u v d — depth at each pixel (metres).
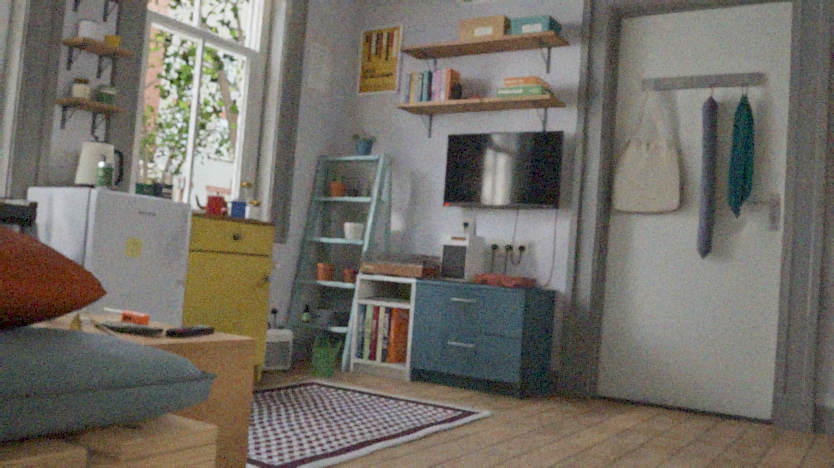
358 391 3.662
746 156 3.760
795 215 3.567
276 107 4.545
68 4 3.371
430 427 2.937
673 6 3.979
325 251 4.934
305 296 4.840
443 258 4.275
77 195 3.005
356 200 4.608
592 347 4.064
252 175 4.568
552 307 4.151
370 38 5.009
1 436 0.758
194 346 1.820
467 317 4.007
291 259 4.715
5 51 3.282
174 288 3.270
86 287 0.873
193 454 0.937
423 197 4.707
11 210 2.784
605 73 4.127
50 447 0.799
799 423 3.467
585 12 4.194
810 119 3.561
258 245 3.763
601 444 2.916
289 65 4.601
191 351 1.813
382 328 4.307
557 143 4.170
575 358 4.093
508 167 4.318
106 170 3.052
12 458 0.746
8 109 3.201
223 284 3.577
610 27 4.132
